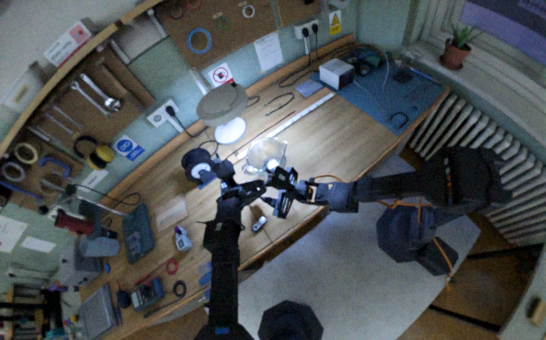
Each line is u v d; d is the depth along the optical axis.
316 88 0.886
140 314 0.542
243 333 0.185
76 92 0.475
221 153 0.841
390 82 0.825
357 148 0.693
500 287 0.754
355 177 0.643
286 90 0.958
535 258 0.652
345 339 0.422
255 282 0.571
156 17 0.507
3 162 0.369
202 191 0.763
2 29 0.189
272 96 0.958
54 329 0.566
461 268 0.939
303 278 0.546
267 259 1.354
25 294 0.744
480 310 0.744
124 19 0.326
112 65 0.509
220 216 0.357
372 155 0.663
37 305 0.564
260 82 0.965
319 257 0.568
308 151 0.738
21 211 0.525
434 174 0.229
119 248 0.716
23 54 0.280
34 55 0.310
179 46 0.619
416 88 0.770
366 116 0.757
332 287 0.511
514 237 0.749
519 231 0.687
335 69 0.821
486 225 1.002
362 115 0.765
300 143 0.766
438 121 0.986
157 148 0.903
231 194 0.430
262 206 0.669
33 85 0.280
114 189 0.843
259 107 0.937
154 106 0.747
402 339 0.845
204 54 0.702
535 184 0.524
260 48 0.849
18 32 0.233
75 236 0.860
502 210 0.814
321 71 0.876
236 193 0.435
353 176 0.642
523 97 0.520
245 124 0.891
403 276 0.469
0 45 0.207
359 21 1.015
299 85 0.946
